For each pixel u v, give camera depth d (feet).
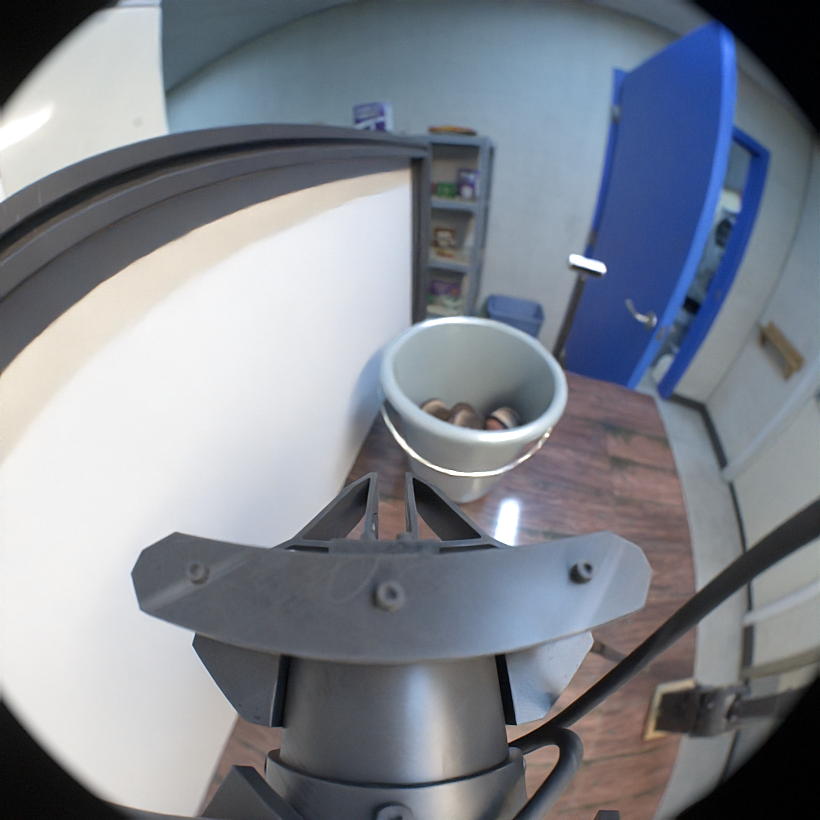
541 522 1.706
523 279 5.806
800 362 2.114
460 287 6.050
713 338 4.443
